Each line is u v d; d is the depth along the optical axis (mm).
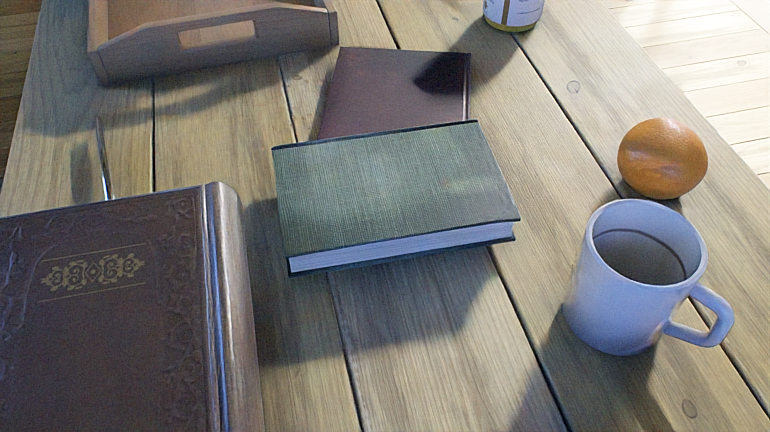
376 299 505
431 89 662
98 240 434
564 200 576
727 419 439
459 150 556
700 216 563
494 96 676
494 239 523
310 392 453
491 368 465
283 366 467
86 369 385
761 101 1851
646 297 406
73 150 622
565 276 520
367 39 749
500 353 473
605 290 422
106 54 663
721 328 418
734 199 576
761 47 2032
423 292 510
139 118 654
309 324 490
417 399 449
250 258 533
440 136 569
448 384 457
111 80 687
